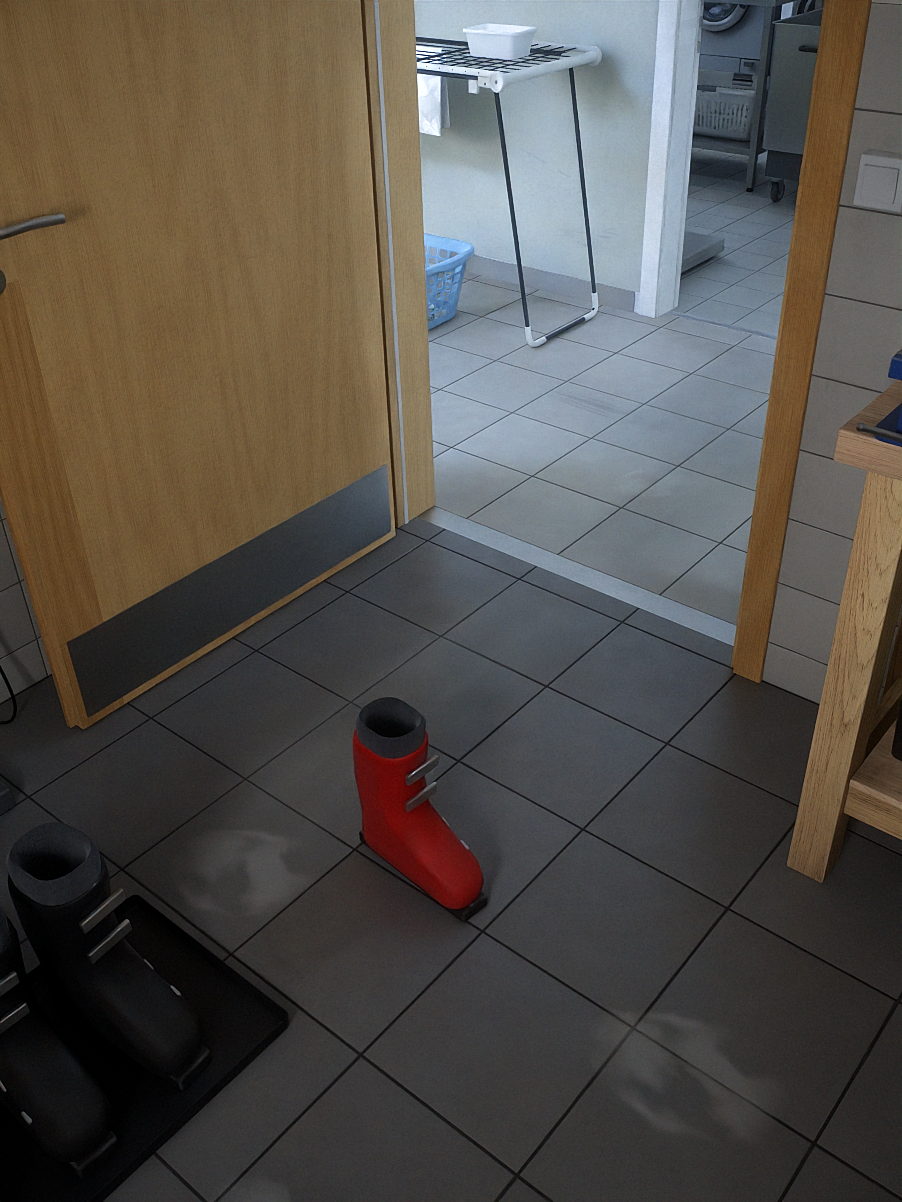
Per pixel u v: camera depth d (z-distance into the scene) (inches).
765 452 86.39
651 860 81.33
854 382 79.71
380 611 107.96
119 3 74.51
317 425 103.58
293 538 106.39
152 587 94.92
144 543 92.56
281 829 84.90
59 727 95.33
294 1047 69.70
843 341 78.84
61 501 84.84
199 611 100.15
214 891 80.13
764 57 208.64
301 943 76.19
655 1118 65.19
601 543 116.84
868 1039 68.95
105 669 94.00
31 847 65.26
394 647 103.19
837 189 73.73
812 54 195.74
